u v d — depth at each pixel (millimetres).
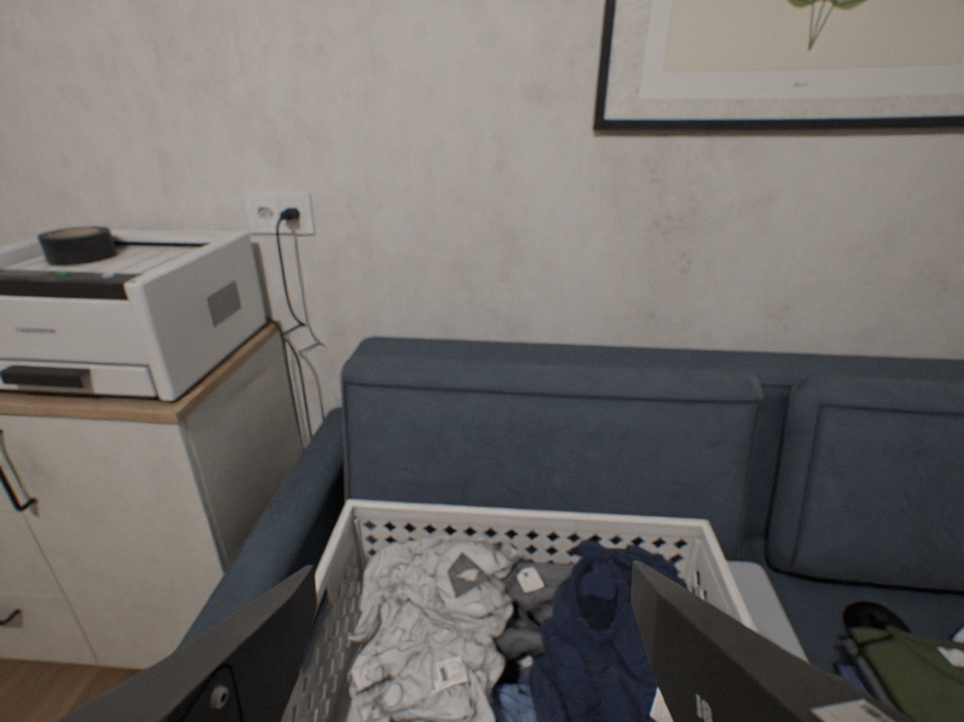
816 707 68
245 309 1107
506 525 837
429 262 1146
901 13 861
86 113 1078
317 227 1136
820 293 1088
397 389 954
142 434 913
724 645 82
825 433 901
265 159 1082
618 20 901
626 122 965
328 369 1295
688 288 1112
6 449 962
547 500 969
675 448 922
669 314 1142
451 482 979
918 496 898
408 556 786
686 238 1066
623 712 611
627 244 1084
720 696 82
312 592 115
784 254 1061
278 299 1223
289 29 971
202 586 1082
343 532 804
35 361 887
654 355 1108
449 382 953
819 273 1070
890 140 954
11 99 1082
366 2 940
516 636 690
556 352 1123
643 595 109
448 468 974
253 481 1162
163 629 1162
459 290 1167
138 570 1080
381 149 1050
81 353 865
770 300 1105
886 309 1089
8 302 834
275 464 1266
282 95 1023
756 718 74
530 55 950
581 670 641
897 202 998
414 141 1037
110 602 1137
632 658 655
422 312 1200
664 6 885
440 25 944
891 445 884
